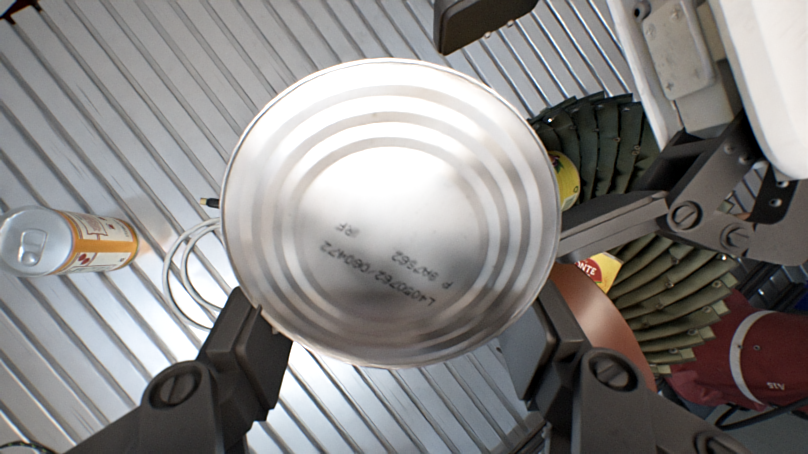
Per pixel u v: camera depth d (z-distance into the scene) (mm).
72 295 420
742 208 614
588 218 106
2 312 406
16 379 406
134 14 444
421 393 492
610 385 66
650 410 66
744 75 86
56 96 425
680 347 269
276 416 456
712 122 108
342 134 63
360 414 485
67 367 415
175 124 448
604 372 69
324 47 487
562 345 72
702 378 508
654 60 116
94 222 368
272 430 465
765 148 89
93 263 368
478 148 64
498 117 61
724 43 87
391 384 485
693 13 98
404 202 68
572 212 123
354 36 495
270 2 476
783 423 1122
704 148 103
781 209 108
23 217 325
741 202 610
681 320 286
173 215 443
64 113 426
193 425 58
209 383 65
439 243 73
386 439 481
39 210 328
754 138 97
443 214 70
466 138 63
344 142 63
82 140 428
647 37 114
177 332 439
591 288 143
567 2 568
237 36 466
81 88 430
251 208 69
